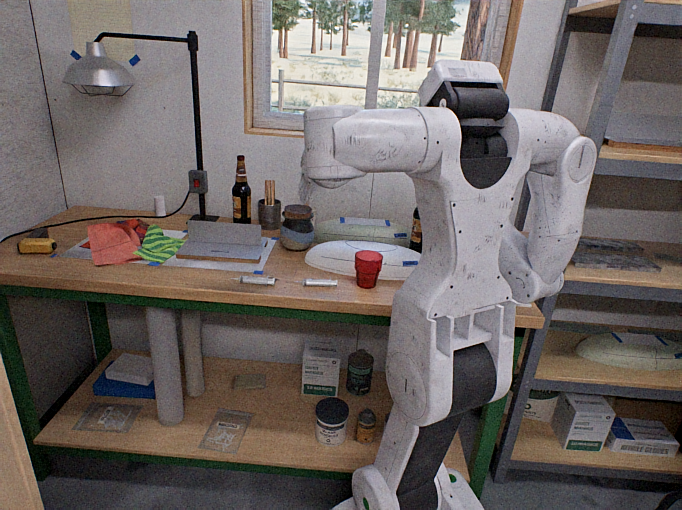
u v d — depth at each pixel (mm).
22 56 1531
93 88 1645
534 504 1683
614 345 1638
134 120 1683
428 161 688
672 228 1743
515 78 1562
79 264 1344
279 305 1260
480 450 1472
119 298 1313
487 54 1617
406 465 982
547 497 1715
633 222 1741
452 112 702
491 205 763
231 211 1805
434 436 944
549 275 918
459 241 752
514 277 965
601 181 1686
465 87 749
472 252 772
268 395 1836
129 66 1609
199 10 1527
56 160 1746
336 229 1594
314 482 1708
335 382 1825
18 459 630
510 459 1713
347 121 644
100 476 1672
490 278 810
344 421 1593
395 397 898
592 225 1754
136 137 1708
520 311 1258
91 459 1737
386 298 1276
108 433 1605
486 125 717
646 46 1503
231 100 1637
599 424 1700
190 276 1320
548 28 1497
